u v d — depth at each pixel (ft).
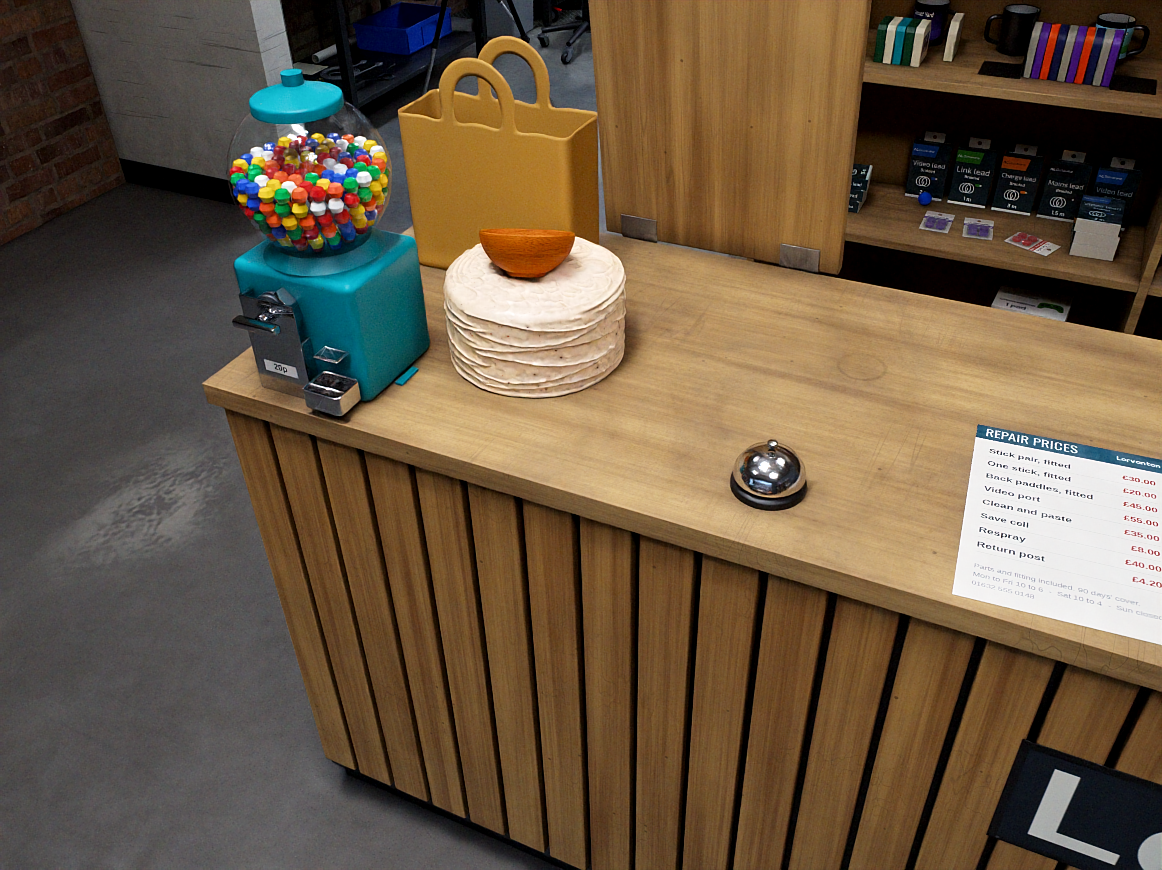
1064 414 4.094
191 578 7.723
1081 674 3.283
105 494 8.526
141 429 9.235
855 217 8.624
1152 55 7.729
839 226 4.833
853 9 4.134
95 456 8.937
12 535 8.151
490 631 4.584
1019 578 3.385
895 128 8.857
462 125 4.632
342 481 4.434
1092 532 3.551
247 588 7.627
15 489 8.604
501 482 3.924
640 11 4.535
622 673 4.334
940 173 8.699
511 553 4.205
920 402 4.181
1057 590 3.339
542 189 4.640
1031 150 8.326
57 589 7.664
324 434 4.237
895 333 4.601
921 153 8.674
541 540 4.076
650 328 4.682
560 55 17.459
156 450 8.985
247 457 4.646
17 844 6.015
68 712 6.763
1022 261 7.951
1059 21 7.869
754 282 4.997
